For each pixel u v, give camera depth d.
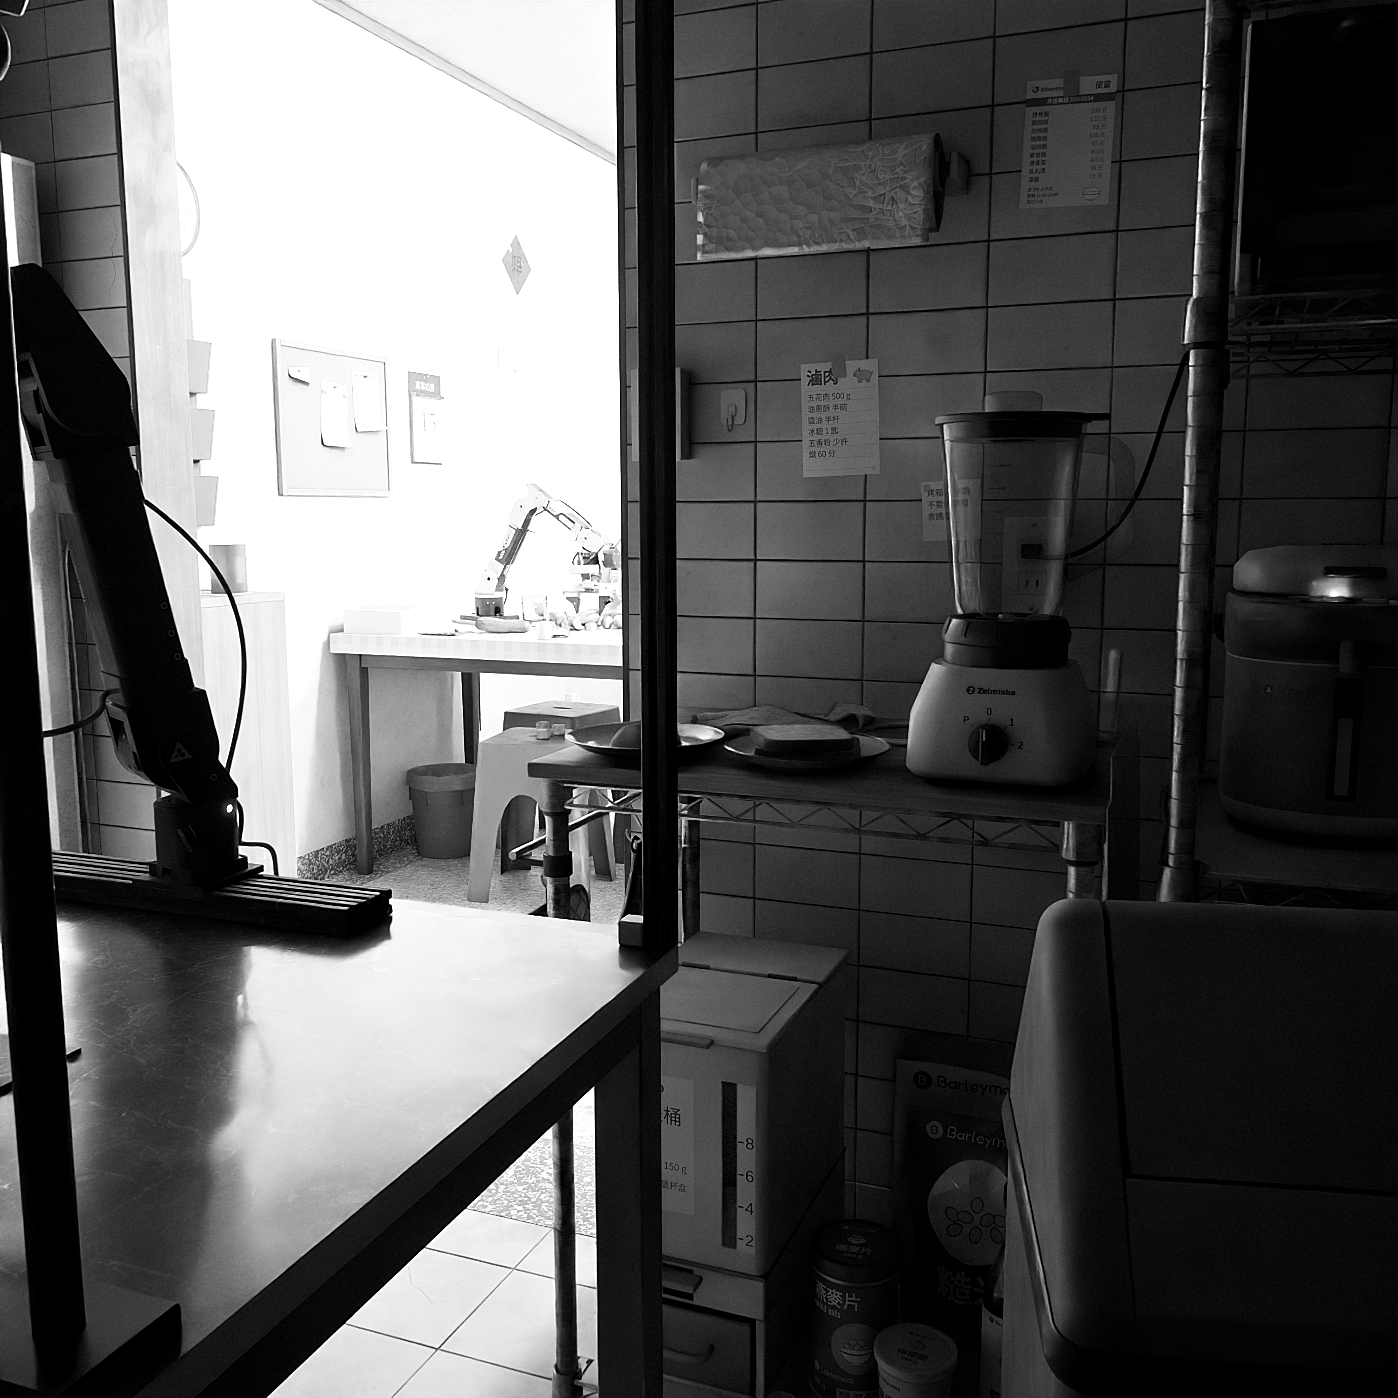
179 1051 0.765
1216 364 1.141
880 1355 1.421
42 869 0.458
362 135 4.057
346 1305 0.604
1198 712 1.182
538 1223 2.108
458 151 4.549
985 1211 1.564
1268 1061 0.856
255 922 0.996
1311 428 1.549
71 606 2.304
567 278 5.322
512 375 4.951
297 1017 0.816
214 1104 0.697
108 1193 0.607
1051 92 1.604
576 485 5.483
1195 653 1.173
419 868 4.186
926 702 1.319
